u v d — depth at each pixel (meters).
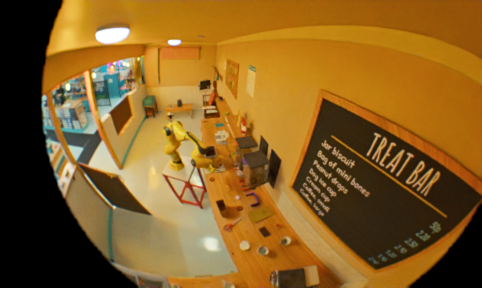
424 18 0.123
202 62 4.052
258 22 0.690
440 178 0.116
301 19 0.510
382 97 0.348
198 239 0.912
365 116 0.386
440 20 0.083
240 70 1.643
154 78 3.320
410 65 0.251
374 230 0.257
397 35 0.258
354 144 0.429
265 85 1.063
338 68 0.499
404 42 0.243
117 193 0.563
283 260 0.501
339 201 0.453
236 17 0.600
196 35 1.556
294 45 0.730
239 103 1.731
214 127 2.404
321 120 0.576
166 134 0.949
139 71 2.753
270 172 1.010
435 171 0.142
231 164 1.492
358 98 0.430
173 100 3.925
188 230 0.984
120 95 3.600
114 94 3.373
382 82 0.345
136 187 1.154
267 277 0.337
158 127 2.929
